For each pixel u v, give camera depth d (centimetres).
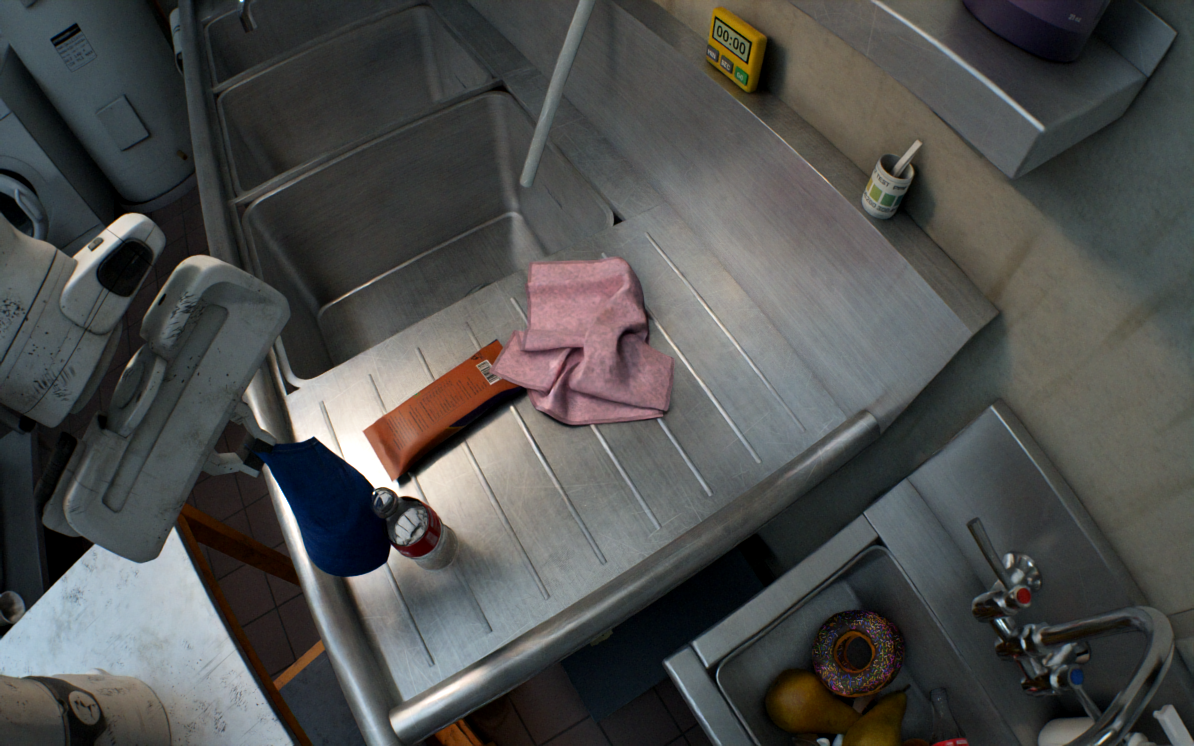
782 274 66.8
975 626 58.5
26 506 126.3
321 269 106.3
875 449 74.0
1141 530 39.9
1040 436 47.7
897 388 57.4
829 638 65.5
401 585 59.5
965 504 58.7
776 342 72.7
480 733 128.8
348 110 124.9
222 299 31.6
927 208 48.9
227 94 103.5
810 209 56.8
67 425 163.7
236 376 33.8
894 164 48.3
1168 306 31.3
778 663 69.6
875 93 47.4
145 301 186.6
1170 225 28.9
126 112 171.1
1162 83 25.1
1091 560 44.3
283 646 136.2
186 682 51.3
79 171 182.7
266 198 87.5
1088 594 45.8
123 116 171.4
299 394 69.6
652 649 109.4
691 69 61.8
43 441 144.1
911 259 48.5
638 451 66.3
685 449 66.4
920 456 66.0
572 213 95.9
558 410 66.5
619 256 78.6
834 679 63.0
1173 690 38.1
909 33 25.3
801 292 65.2
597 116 88.4
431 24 115.6
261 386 65.7
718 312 74.6
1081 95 23.2
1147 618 32.0
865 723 58.9
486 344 72.5
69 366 23.3
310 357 89.3
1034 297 42.4
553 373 68.6
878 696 67.2
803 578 61.8
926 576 61.4
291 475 40.1
